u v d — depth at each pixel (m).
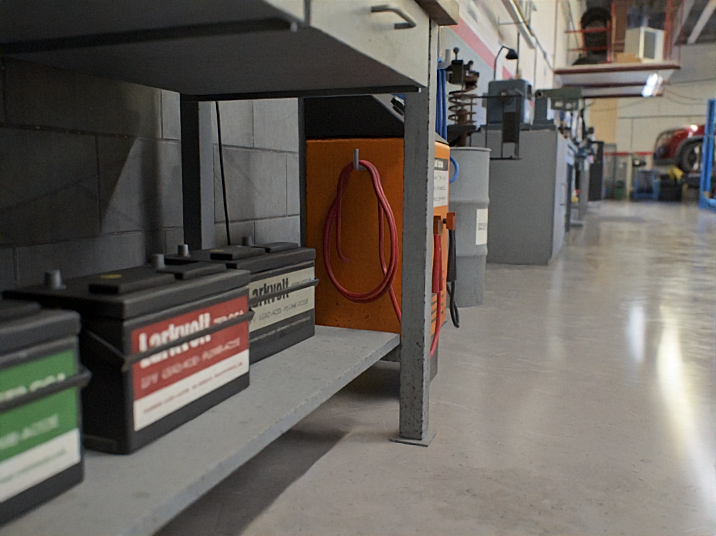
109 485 0.630
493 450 1.255
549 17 9.617
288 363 1.057
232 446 0.725
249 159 1.824
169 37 0.743
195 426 0.783
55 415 0.595
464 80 3.192
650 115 21.125
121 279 0.745
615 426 1.385
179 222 1.540
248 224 1.838
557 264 4.138
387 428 1.363
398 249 1.455
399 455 1.229
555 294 3.021
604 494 1.081
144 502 0.598
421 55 1.095
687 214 11.134
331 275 1.489
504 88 4.374
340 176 1.432
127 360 0.675
